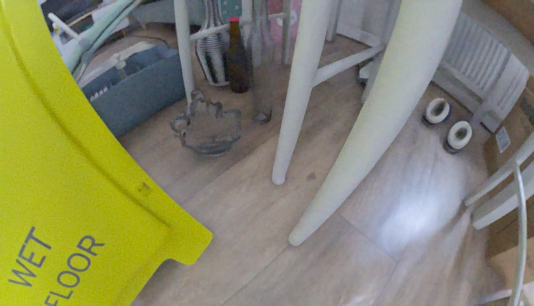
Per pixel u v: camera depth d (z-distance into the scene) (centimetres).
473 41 32.8
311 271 26.2
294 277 25.8
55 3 58.7
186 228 23.3
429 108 45.8
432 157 39.1
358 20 83.6
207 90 56.1
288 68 64.2
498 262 14.4
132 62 48.5
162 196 18.5
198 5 57.8
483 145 42.7
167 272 25.9
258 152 40.7
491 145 36.5
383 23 73.2
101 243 12.1
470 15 10.6
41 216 6.9
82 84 75.0
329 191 15.7
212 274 26.2
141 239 16.3
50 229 7.6
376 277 24.3
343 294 23.4
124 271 14.7
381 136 9.8
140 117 46.8
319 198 17.5
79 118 9.2
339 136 43.3
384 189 34.4
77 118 9.0
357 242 28.5
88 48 43.7
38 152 6.4
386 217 30.7
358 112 49.2
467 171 35.5
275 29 73.3
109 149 12.1
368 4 71.3
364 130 10.4
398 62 6.7
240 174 37.5
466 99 55.8
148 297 22.8
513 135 21.8
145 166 38.9
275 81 58.2
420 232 27.8
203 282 25.3
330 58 72.1
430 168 37.0
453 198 31.1
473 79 43.6
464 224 26.4
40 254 6.4
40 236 6.7
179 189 35.5
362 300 22.3
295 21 76.3
